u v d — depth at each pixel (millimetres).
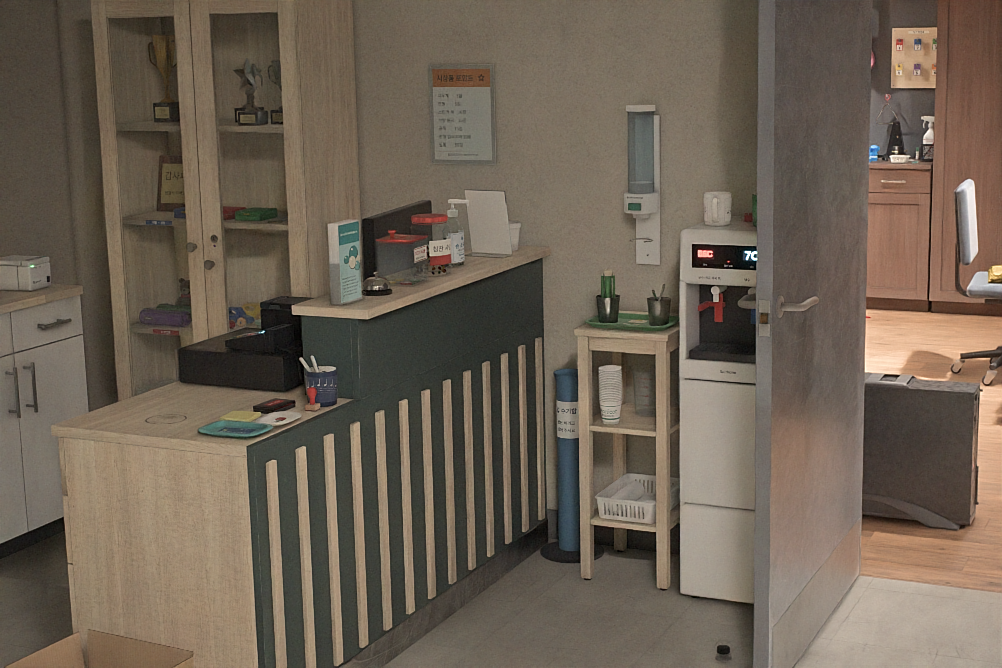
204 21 5238
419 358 4491
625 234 5148
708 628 4621
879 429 5500
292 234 5244
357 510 4200
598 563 5192
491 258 4989
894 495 5521
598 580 5036
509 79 5220
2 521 5273
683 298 4681
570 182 5196
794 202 4022
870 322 9101
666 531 4886
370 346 4235
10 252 5788
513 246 5147
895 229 9308
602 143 5125
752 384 4645
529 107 5208
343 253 4204
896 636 4530
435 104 5343
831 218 4386
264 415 4012
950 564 5106
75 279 6117
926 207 9203
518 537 5190
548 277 5290
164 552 3932
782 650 4181
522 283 5097
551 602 4856
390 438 4365
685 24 4939
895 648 4445
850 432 4763
